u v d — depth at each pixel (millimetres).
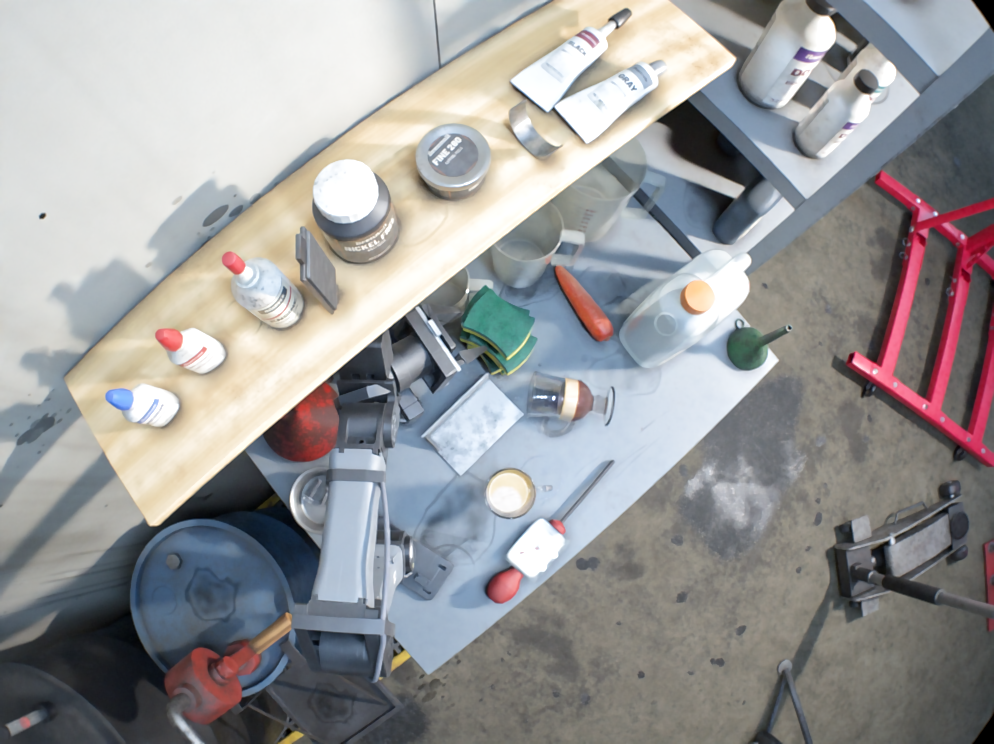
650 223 1077
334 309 551
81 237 441
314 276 475
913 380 1946
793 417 1922
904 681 1748
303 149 586
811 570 1833
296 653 1008
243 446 558
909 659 1763
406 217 588
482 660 1789
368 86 571
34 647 1196
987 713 1698
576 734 1745
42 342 497
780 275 2006
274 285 487
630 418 1017
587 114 594
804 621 1802
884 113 779
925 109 473
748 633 1799
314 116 552
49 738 818
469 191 577
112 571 1232
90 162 386
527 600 1823
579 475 1001
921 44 438
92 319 539
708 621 1808
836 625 1797
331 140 607
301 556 1198
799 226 796
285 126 534
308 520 970
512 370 897
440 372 793
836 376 1946
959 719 1704
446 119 607
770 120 768
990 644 1758
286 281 512
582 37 591
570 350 1036
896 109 782
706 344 1040
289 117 527
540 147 598
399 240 584
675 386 1027
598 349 1037
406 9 503
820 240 2033
